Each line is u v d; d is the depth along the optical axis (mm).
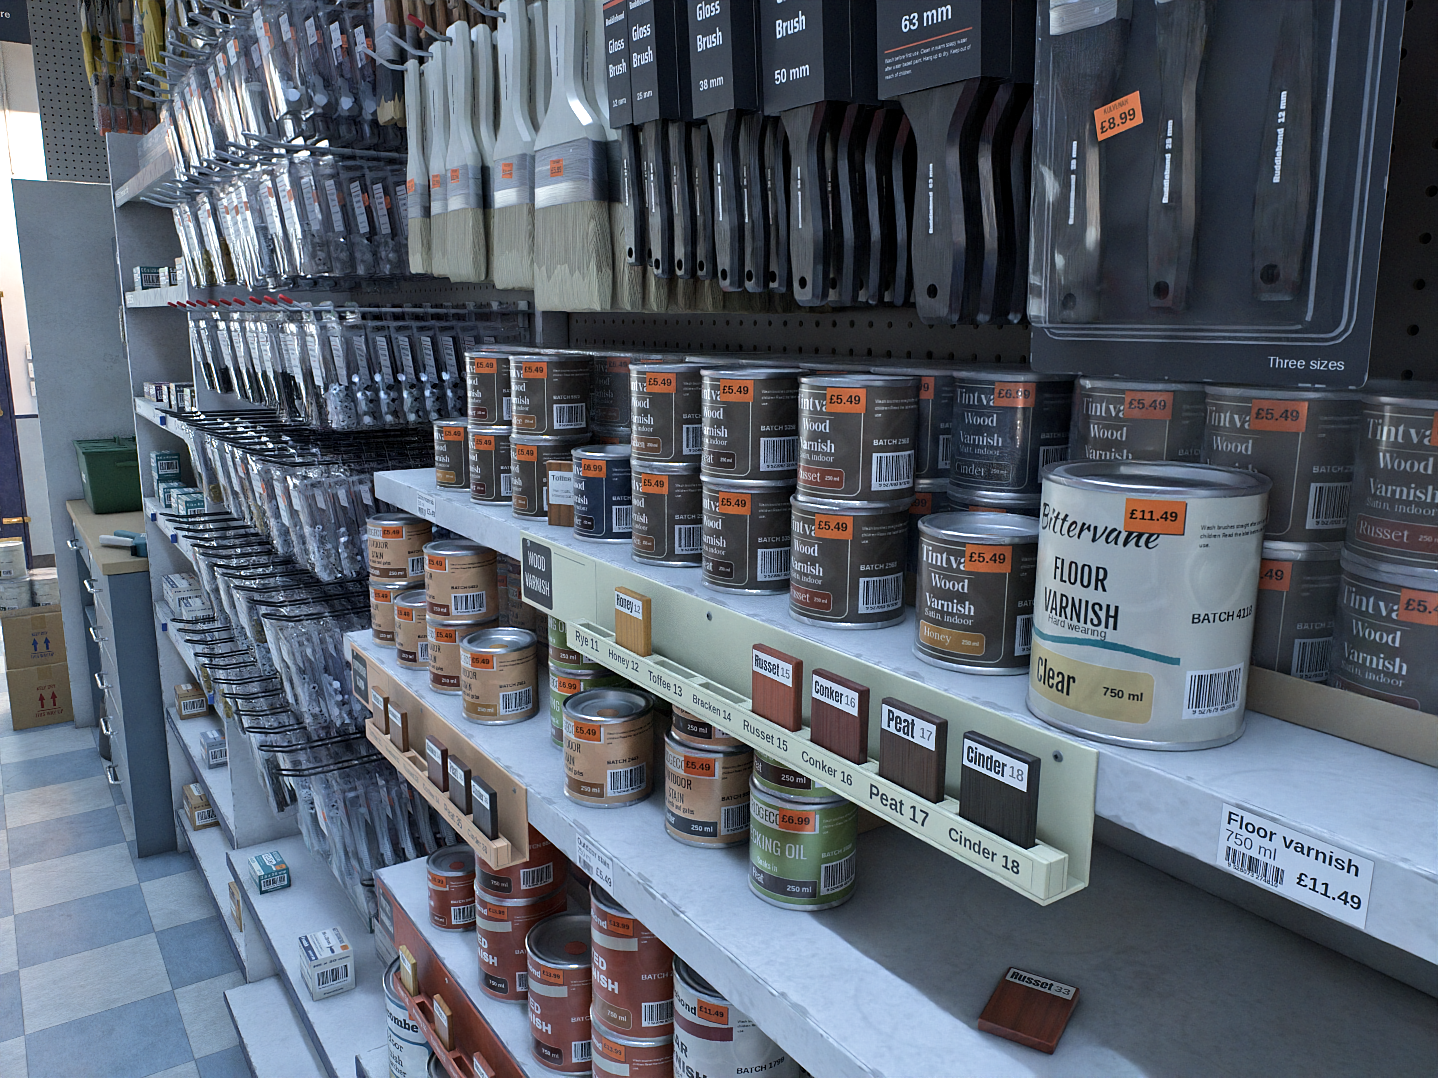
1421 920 381
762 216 705
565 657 965
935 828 534
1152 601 472
